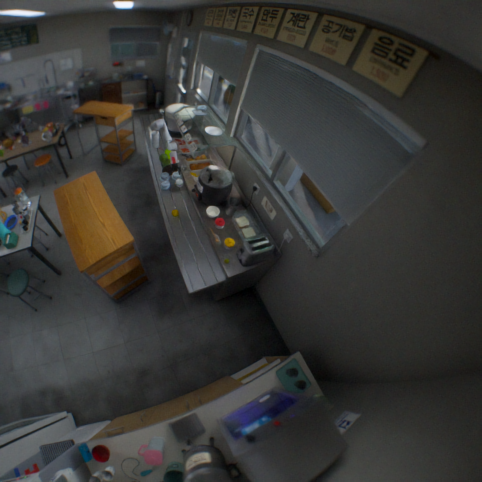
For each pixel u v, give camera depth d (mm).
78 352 1427
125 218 2515
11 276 1161
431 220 655
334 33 689
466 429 255
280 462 475
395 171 773
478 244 472
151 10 2464
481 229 453
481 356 427
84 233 1267
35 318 1384
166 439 755
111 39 2612
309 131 1156
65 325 1517
